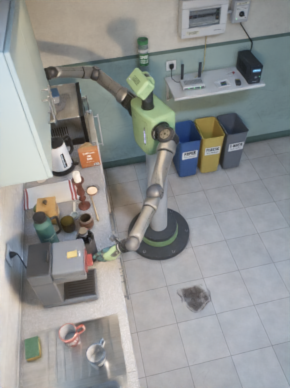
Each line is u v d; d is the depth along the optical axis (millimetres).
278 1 2754
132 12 2582
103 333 1612
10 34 1221
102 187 2236
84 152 2267
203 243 2983
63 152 2236
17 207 2014
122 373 1494
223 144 3393
